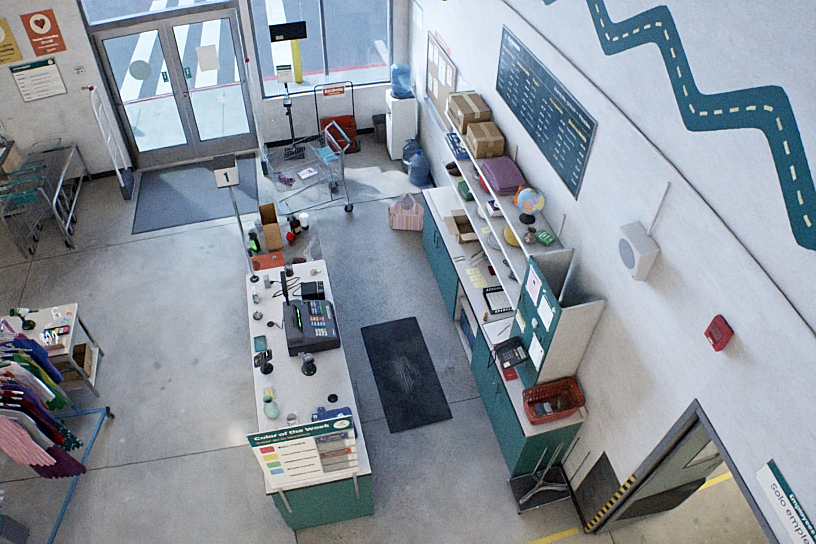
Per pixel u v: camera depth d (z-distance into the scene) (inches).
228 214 270.03
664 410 115.93
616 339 133.14
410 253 252.53
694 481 145.34
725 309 92.05
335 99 298.63
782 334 78.80
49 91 247.52
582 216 140.08
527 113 159.99
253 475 179.18
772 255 78.74
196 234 260.32
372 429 192.40
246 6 247.71
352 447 130.32
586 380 152.92
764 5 69.32
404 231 262.56
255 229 218.77
